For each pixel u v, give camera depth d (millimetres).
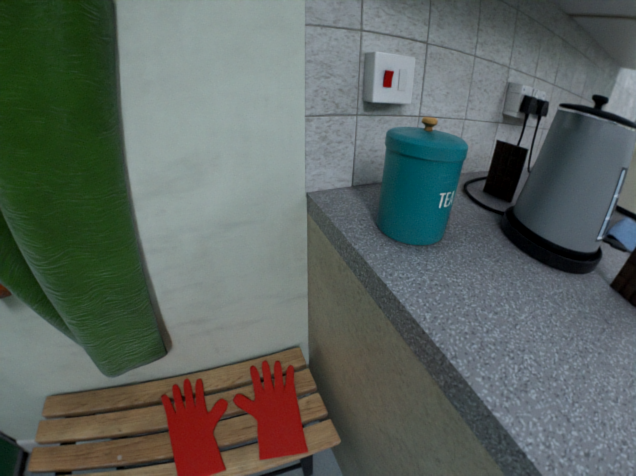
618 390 142
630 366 157
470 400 177
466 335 221
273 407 552
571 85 638
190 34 292
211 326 580
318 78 391
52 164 248
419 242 343
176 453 433
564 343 197
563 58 561
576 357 181
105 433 437
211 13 286
